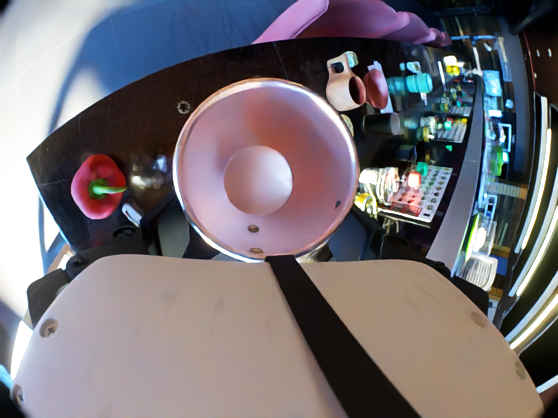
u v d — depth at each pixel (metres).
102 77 0.617
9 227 0.372
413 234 0.476
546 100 1.416
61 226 0.200
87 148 0.215
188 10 0.755
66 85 0.502
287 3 1.080
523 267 2.339
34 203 0.493
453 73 1.596
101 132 0.225
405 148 0.705
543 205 1.843
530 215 2.774
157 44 0.732
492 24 2.476
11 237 0.380
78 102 0.573
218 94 0.083
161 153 0.291
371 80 0.527
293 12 0.353
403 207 0.563
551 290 0.896
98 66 0.585
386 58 0.625
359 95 0.471
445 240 0.390
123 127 0.246
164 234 0.076
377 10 0.416
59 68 0.441
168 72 0.266
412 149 0.722
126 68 0.679
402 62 0.712
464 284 0.058
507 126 4.104
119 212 0.264
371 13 0.432
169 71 0.267
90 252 0.053
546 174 1.755
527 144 3.598
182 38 0.796
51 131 0.510
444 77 1.258
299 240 0.126
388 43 0.628
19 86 0.287
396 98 0.696
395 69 0.674
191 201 0.113
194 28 0.813
